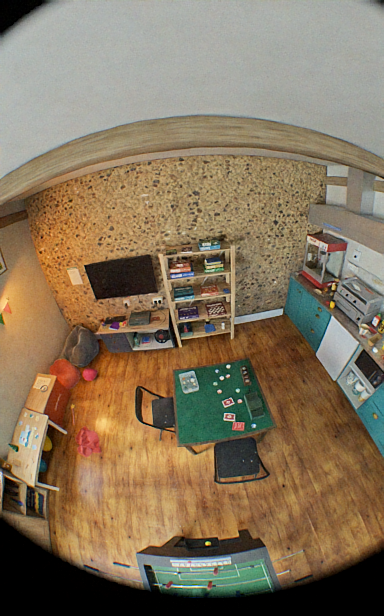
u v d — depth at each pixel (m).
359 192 1.598
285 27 0.120
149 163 1.967
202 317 2.695
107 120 0.613
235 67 0.339
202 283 2.818
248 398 1.328
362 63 0.145
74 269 2.345
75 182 1.836
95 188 1.953
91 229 2.182
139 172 1.994
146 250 2.476
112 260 2.303
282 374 2.271
